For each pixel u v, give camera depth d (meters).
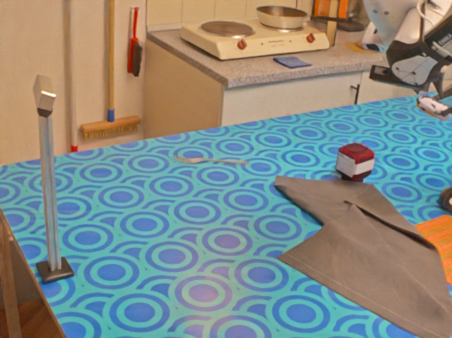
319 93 2.212
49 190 1.102
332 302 1.167
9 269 1.651
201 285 1.189
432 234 1.401
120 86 2.443
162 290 1.167
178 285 1.184
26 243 1.266
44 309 2.236
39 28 2.168
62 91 2.321
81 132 2.437
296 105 2.178
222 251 1.296
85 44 2.290
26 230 1.308
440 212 1.500
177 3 2.410
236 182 1.567
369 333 1.092
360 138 1.870
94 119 2.444
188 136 1.794
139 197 1.468
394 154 1.785
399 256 1.314
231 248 1.308
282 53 2.248
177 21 2.444
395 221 1.424
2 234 1.604
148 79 2.455
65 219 1.359
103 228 1.339
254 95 2.061
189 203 1.460
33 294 2.262
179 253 1.278
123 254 1.260
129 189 1.498
